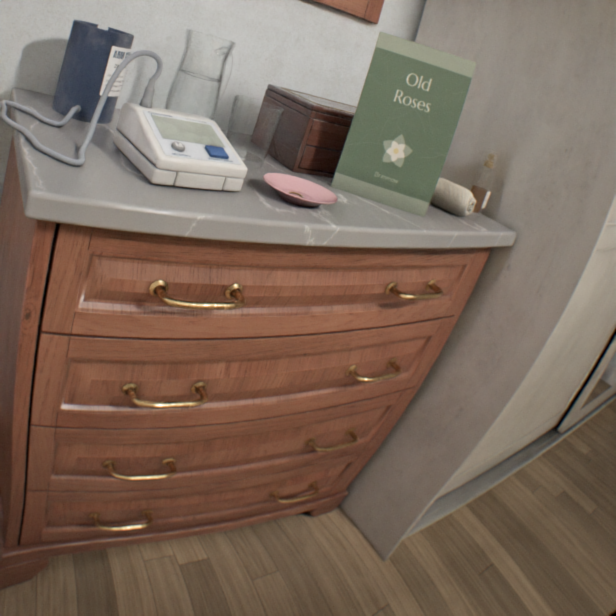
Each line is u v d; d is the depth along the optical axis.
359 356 0.778
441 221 0.783
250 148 0.935
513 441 1.025
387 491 0.876
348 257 0.693
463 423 0.798
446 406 0.855
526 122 0.888
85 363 0.573
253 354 0.669
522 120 0.897
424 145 0.778
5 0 0.832
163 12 0.954
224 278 0.619
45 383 0.548
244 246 0.615
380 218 0.713
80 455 0.601
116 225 0.505
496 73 0.974
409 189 0.786
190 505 0.732
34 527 0.604
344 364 0.763
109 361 0.586
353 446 0.872
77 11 0.889
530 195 0.845
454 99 0.762
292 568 0.756
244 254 0.618
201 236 0.548
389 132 0.792
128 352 0.585
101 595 0.628
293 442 0.779
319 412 0.776
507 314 0.814
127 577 0.668
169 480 0.685
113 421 0.604
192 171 0.601
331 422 0.814
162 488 0.690
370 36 1.161
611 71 0.726
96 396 0.585
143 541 0.706
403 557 0.814
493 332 0.828
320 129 0.849
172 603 0.643
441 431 0.836
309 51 1.103
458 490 0.943
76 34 0.764
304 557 0.788
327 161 0.869
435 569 0.797
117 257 0.557
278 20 1.055
